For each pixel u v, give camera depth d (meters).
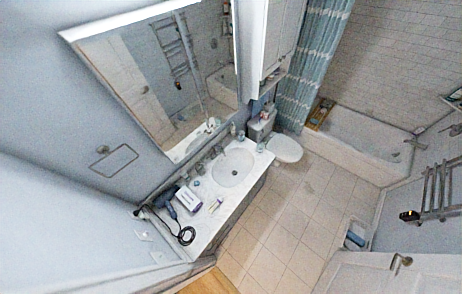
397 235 1.403
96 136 0.670
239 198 1.191
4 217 0.331
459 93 1.524
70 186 0.623
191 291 1.522
